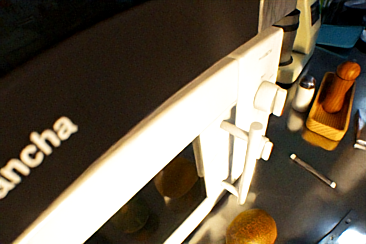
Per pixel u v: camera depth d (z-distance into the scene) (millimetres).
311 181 350
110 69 70
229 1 100
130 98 85
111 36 63
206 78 149
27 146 58
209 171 238
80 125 72
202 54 107
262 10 135
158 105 101
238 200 286
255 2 120
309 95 418
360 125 394
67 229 112
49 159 67
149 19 71
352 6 909
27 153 59
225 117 198
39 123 58
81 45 57
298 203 330
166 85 98
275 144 417
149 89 91
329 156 374
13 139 53
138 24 68
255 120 275
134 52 74
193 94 142
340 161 362
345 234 278
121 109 84
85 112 71
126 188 138
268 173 378
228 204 355
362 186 320
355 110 440
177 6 77
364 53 606
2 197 57
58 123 63
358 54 607
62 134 66
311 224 302
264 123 319
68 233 114
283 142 417
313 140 406
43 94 55
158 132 134
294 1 175
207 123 177
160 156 149
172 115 136
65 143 70
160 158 151
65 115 65
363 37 653
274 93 215
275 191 353
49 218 98
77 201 108
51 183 72
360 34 652
